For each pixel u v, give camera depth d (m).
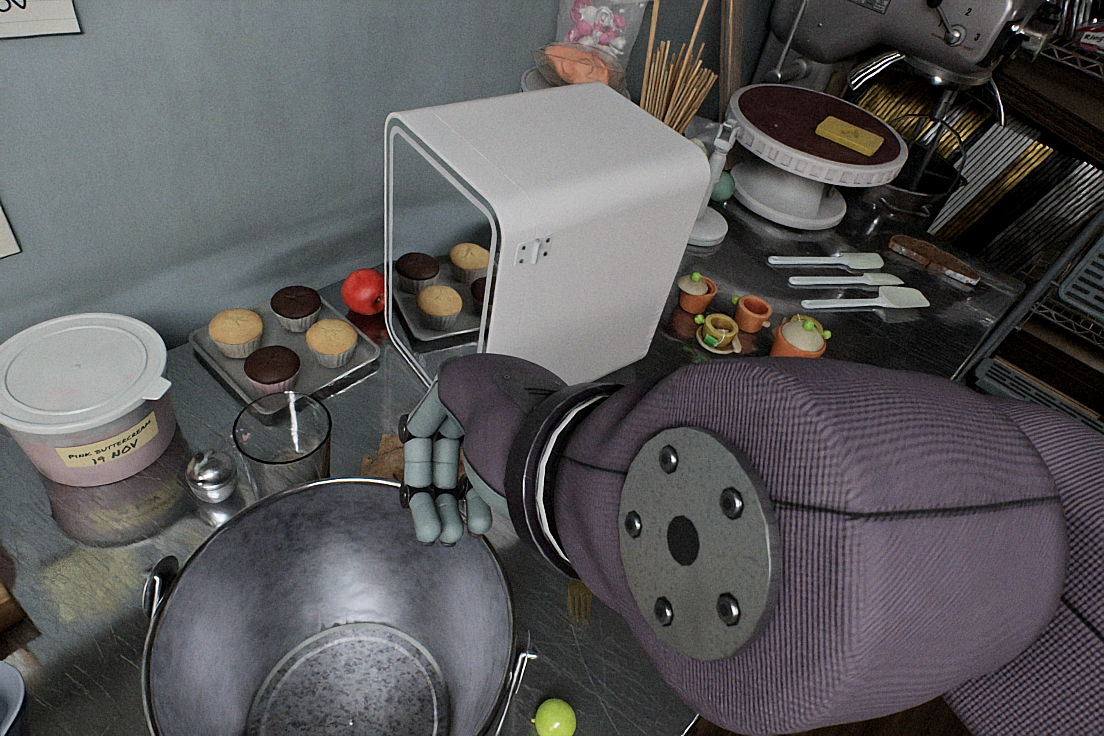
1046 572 0.138
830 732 1.615
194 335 0.899
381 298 0.982
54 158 0.754
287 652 0.645
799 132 1.303
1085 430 0.167
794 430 0.124
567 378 0.893
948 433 0.133
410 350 0.924
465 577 0.578
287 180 0.989
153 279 0.925
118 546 0.700
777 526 0.122
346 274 1.186
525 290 0.715
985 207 1.884
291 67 0.893
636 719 0.663
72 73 0.720
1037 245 1.843
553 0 1.165
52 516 0.711
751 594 0.123
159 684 0.447
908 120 1.937
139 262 0.897
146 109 0.794
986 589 0.124
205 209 0.921
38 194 0.763
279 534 0.563
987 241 1.916
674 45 1.513
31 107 0.711
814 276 1.276
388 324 0.957
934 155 1.777
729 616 0.126
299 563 0.596
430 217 0.750
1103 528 0.144
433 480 0.363
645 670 0.699
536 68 1.113
